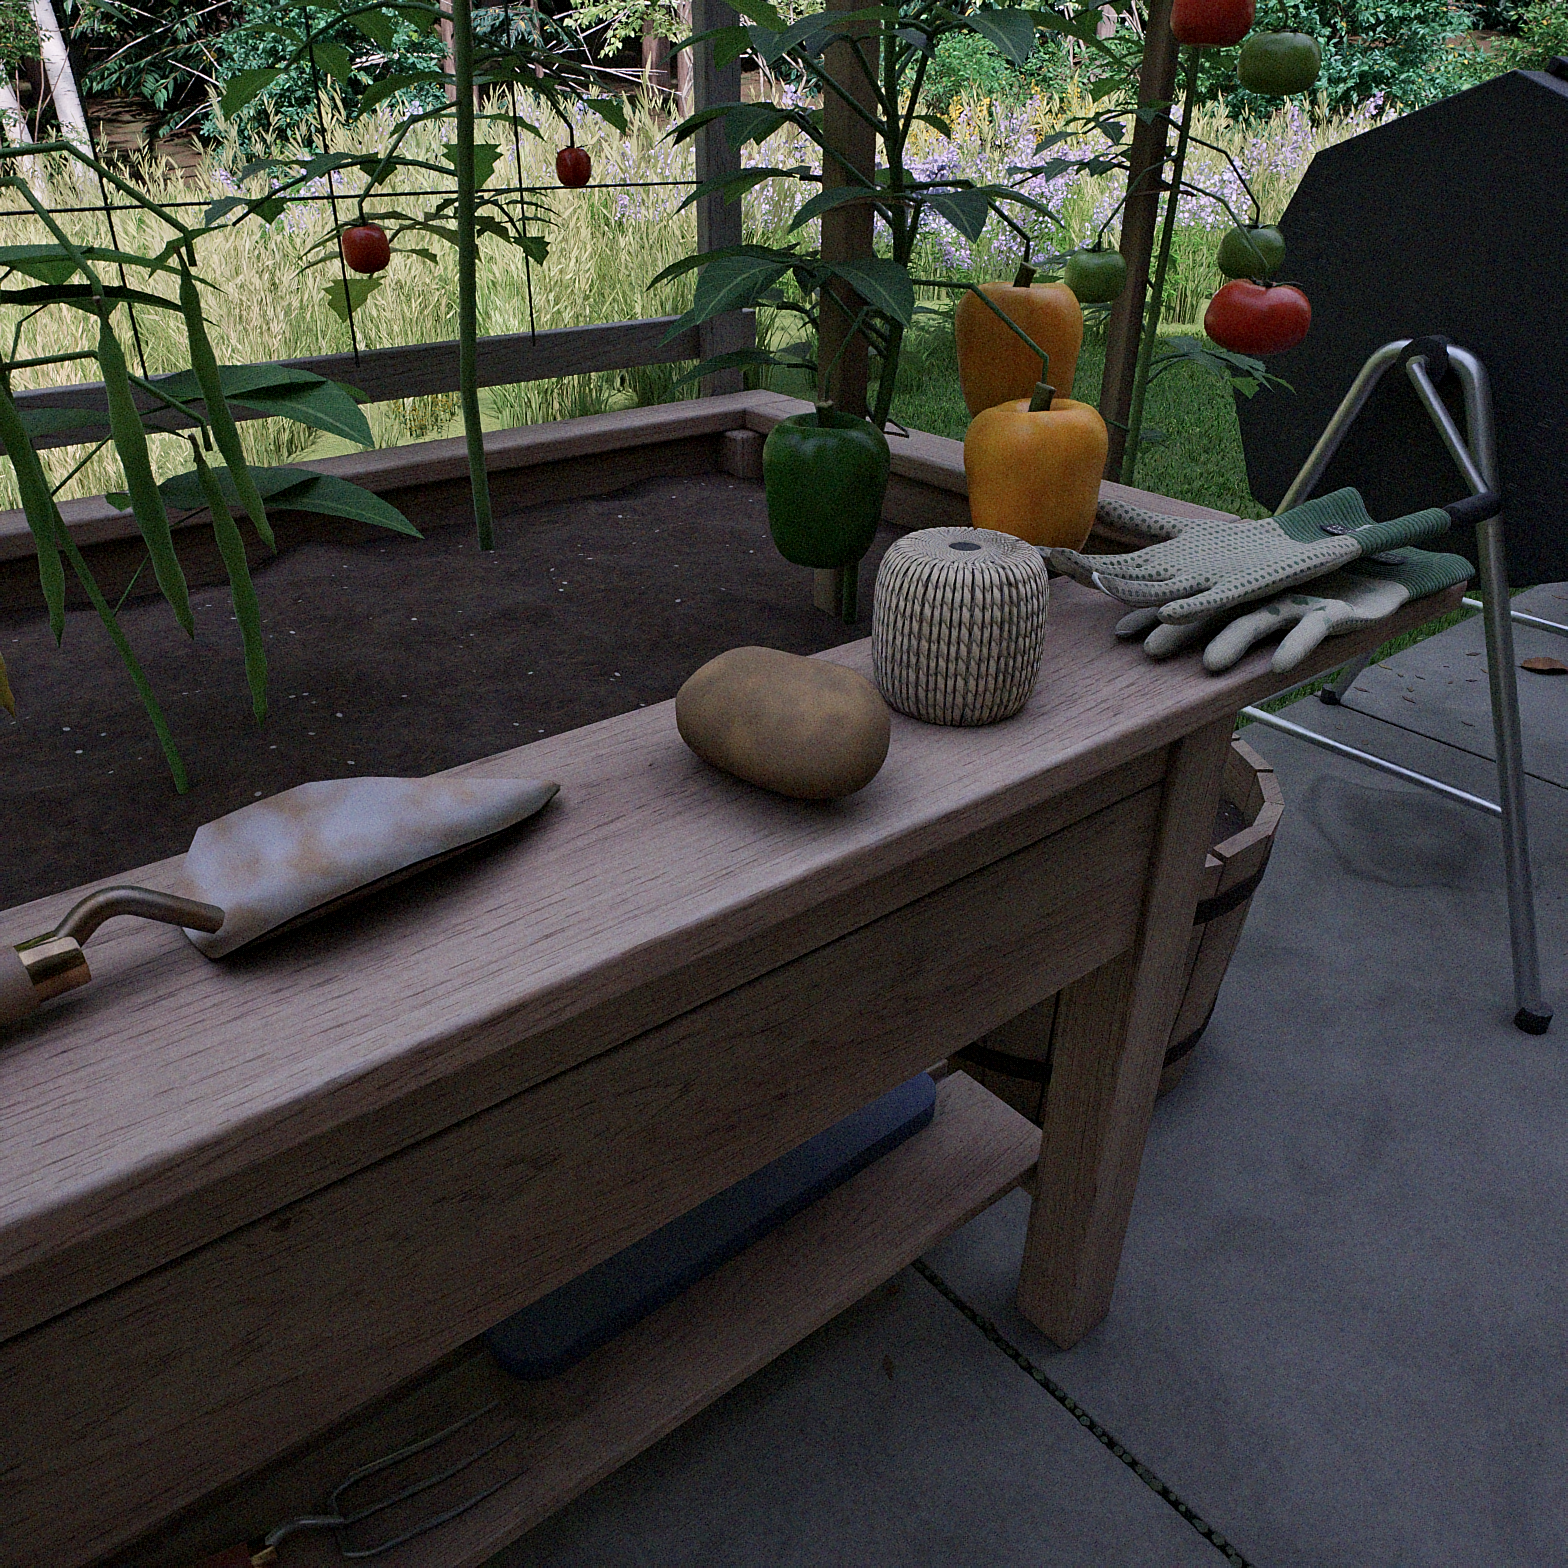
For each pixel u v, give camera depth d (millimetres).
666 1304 942
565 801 470
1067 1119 1006
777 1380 1085
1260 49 951
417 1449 832
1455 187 1321
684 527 941
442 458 933
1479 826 1932
